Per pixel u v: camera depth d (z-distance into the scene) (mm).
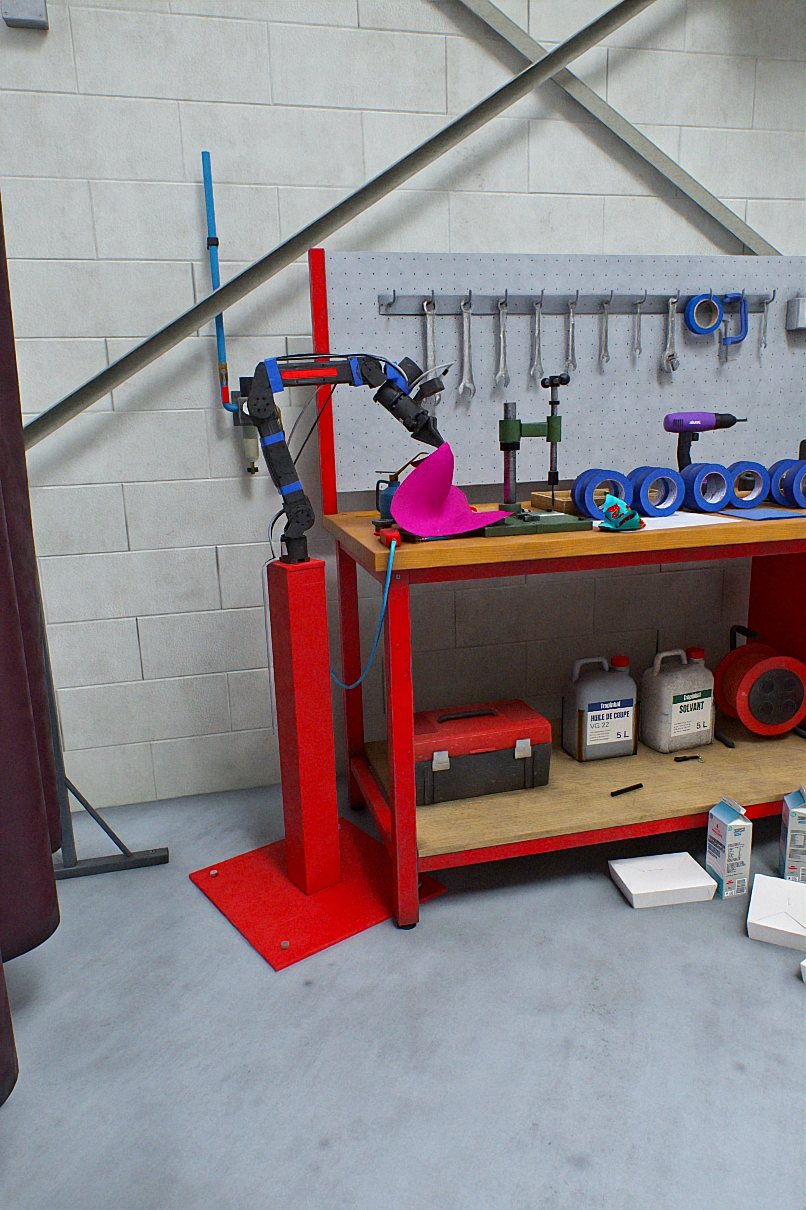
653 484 2782
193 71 2195
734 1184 1276
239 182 2279
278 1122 1411
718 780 2177
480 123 2287
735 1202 1248
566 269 2337
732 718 2597
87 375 2292
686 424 2329
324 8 2238
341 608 2344
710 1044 1552
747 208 2651
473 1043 1571
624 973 1750
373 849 2250
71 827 2167
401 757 1816
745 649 2453
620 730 2310
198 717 2579
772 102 2594
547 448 2440
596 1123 1390
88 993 1743
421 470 1829
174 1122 1419
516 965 1785
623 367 2442
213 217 2219
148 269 2271
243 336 2369
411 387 1846
